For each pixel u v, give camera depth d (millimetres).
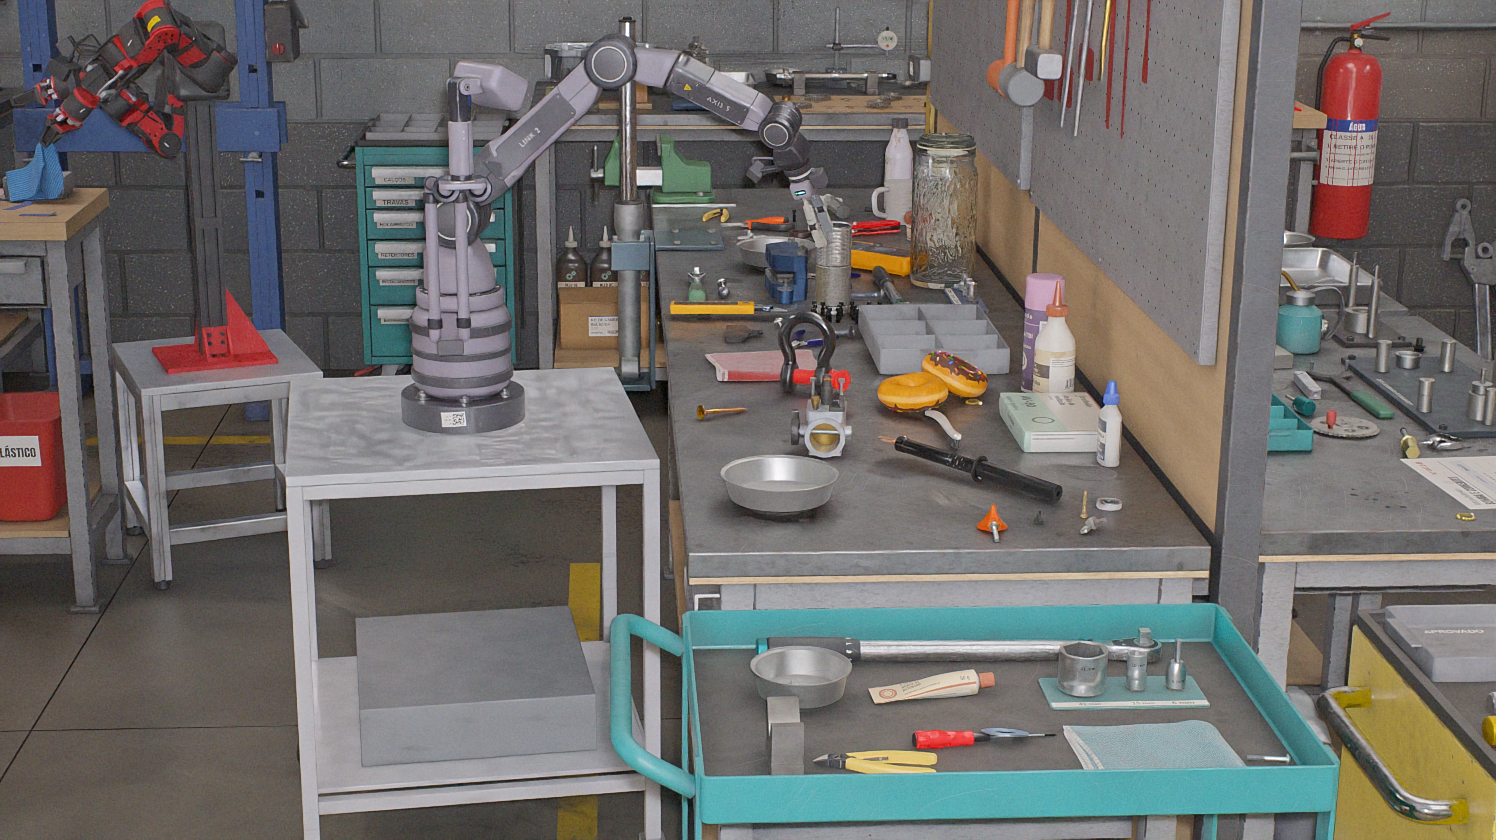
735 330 3535
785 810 2083
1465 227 6860
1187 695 2373
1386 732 2433
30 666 4496
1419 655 2396
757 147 6694
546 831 3803
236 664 4514
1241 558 2574
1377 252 6907
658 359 6201
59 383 4648
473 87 2969
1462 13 6712
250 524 4971
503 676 3643
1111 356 3134
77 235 4679
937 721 2308
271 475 5385
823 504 2706
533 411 3652
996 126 3931
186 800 3909
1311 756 2181
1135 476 2827
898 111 6018
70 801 3902
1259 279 2480
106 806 3884
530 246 6737
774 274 3829
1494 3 6710
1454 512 2696
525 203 6698
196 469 5336
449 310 3493
